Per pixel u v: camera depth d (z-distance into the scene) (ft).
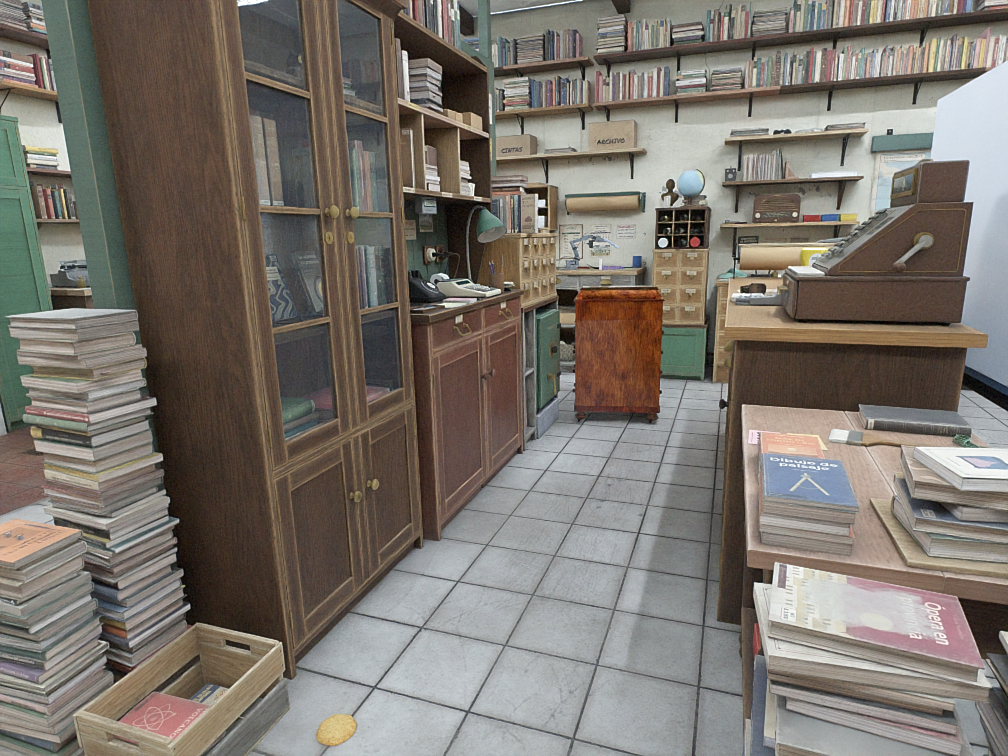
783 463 3.424
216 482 5.447
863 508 3.440
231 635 5.298
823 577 2.617
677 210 16.555
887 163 15.900
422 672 5.762
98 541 4.836
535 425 12.184
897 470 3.970
